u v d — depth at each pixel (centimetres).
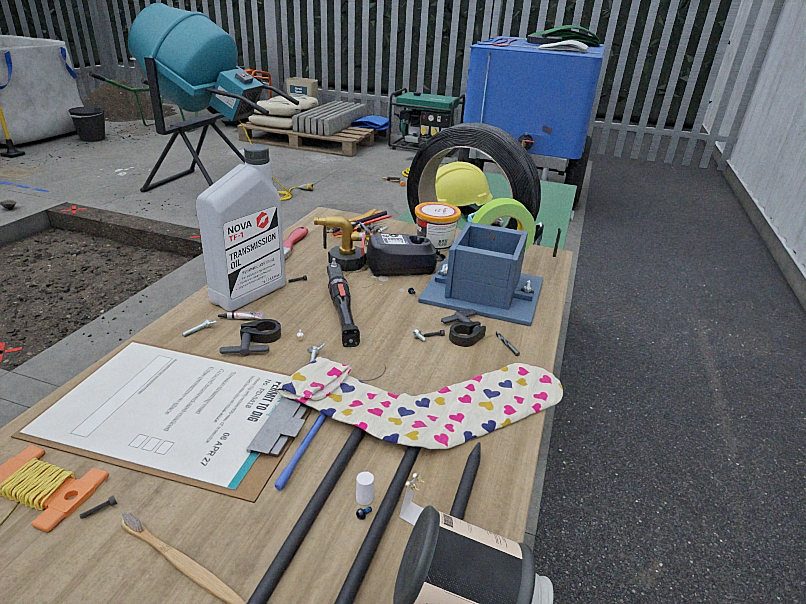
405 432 69.5
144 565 54.5
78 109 507.8
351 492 63.6
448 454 69.6
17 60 454.5
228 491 62.5
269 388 78.3
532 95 351.1
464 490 62.8
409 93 534.6
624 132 526.9
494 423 73.9
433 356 87.9
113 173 430.4
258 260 97.0
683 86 680.5
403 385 81.1
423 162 168.6
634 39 674.7
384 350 88.6
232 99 358.4
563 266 119.6
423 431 69.9
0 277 303.7
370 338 91.4
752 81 475.9
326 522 59.9
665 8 640.0
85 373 79.7
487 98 360.9
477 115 367.9
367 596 52.9
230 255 91.3
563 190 247.4
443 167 212.3
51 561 54.4
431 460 68.6
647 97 507.3
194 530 58.2
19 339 255.1
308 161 486.6
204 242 91.9
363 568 53.9
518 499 64.0
